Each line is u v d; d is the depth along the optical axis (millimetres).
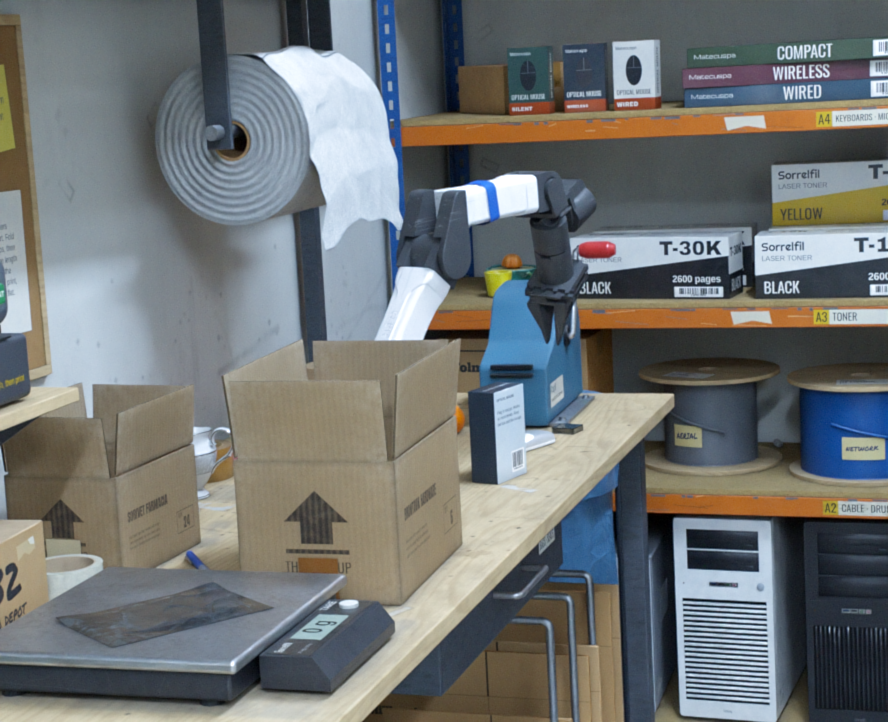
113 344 2960
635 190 4436
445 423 2450
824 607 3996
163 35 3127
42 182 2759
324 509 2268
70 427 2395
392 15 4024
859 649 4004
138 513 2450
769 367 4203
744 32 4306
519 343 3304
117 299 2973
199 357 3252
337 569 2275
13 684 2007
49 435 2410
